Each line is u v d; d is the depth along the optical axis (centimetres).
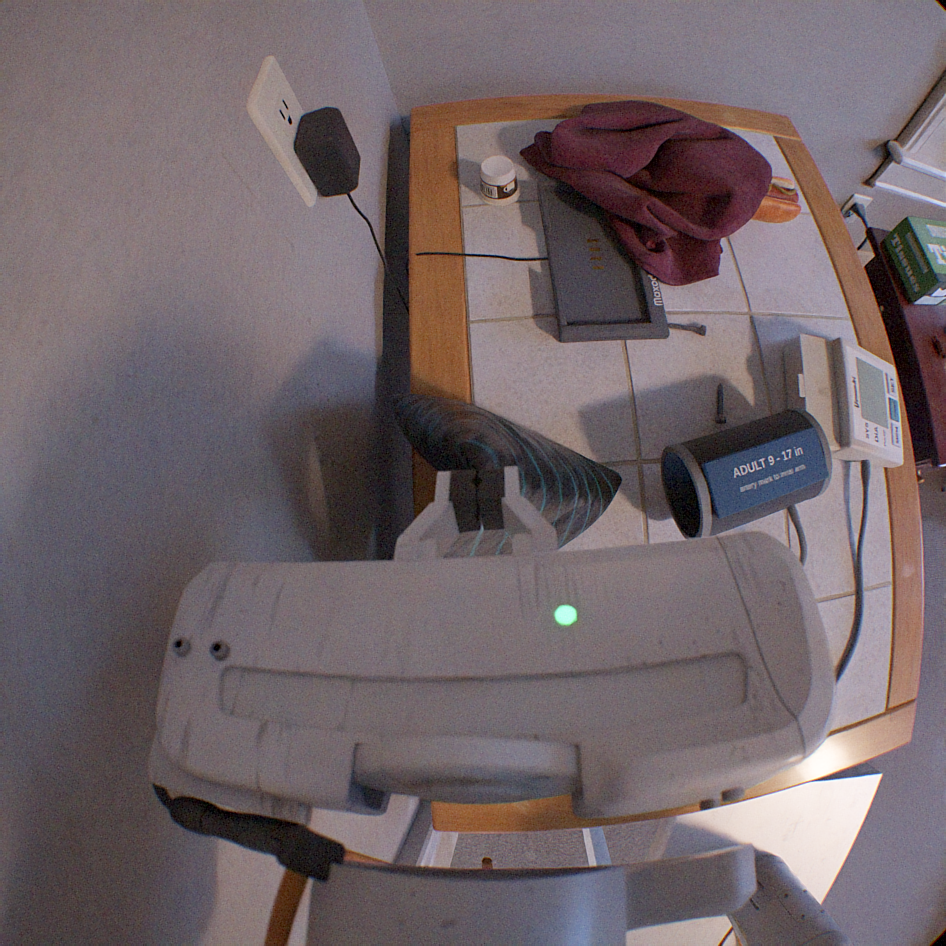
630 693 10.3
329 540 34.8
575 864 100.4
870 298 42.2
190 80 15.7
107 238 13.1
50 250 10.4
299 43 27.0
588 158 43.0
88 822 9.3
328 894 6.7
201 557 19.3
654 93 59.2
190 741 10.2
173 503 17.6
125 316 14.6
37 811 7.5
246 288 23.9
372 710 11.0
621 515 42.9
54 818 8.0
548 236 47.0
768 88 51.8
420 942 5.3
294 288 30.3
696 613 11.2
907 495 38.3
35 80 7.3
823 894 33.4
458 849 105.3
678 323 45.0
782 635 10.0
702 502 33.9
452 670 11.3
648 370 44.6
